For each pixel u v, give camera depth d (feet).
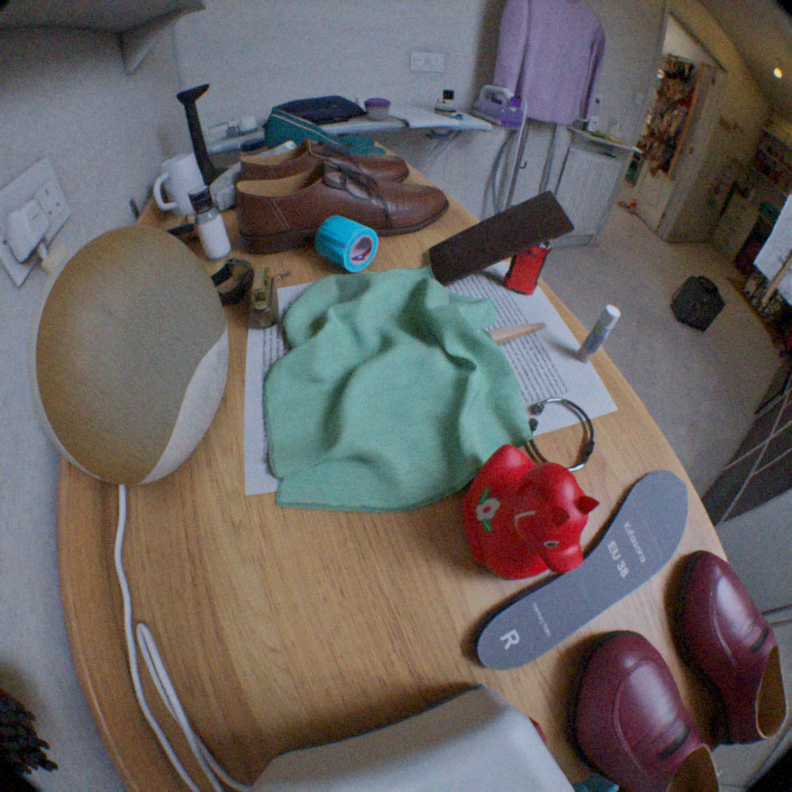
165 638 0.484
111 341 0.457
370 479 0.746
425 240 1.334
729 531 1.856
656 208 7.601
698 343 5.109
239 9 1.638
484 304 0.937
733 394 4.357
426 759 0.252
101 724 0.204
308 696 0.458
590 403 0.882
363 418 0.787
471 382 0.826
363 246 1.185
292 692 0.460
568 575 0.582
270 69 2.429
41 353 0.350
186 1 0.673
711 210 7.331
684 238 8.123
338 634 0.548
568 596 0.557
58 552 0.417
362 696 0.467
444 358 0.888
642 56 2.756
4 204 0.350
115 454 0.496
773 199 5.432
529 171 4.765
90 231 0.891
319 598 0.591
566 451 0.796
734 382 4.539
